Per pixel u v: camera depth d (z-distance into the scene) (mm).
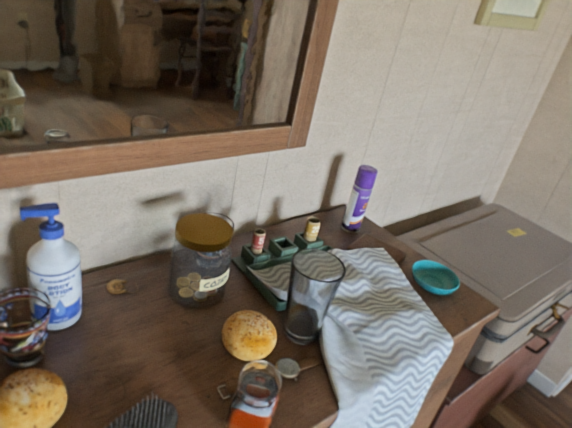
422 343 862
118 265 922
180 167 897
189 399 679
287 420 680
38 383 599
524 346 1431
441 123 1415
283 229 1121
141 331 771
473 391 1348
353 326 861
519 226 1652
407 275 1052
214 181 968
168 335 775
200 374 720
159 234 948
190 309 835
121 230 885
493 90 1513
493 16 1259
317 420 689
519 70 1555
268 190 1084
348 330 828
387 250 1092
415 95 1259
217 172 961
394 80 1170
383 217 1484
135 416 618
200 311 835
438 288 980
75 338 735
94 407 642
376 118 1202
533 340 1477
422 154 1437
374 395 753
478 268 1361
